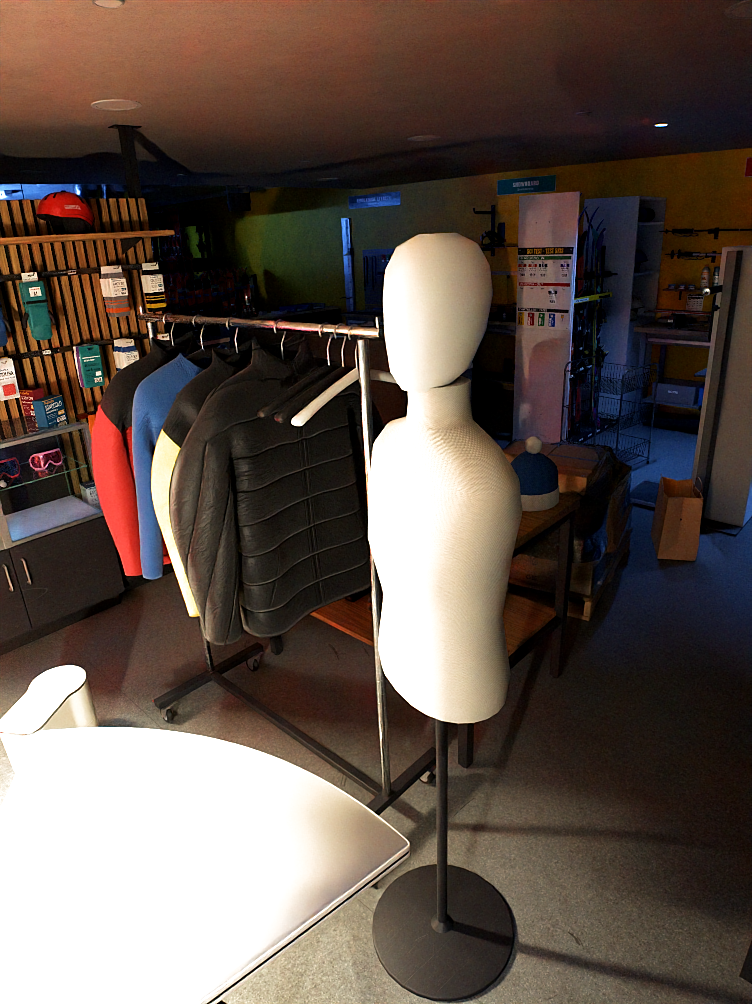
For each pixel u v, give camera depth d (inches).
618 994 58.74
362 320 322.72
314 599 72.49
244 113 124.10
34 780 48.57
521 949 63.45
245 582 65.21
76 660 113.87
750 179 206.42
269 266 385.11
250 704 93.81
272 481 64.01
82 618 126.57
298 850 42.09
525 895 68.97
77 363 125.03
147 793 47.10
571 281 188.44
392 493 45.26
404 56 90.68
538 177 255.71
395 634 49.84
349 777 80.66
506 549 42.74
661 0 70.46
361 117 134.84
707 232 220.46
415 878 71.06
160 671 109.99
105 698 103.71
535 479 86.93
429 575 43.30
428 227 299.45
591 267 223.25
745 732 89.67
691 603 121.90
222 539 60.57
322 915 37.95
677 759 85.90
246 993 60.59
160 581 140.23
